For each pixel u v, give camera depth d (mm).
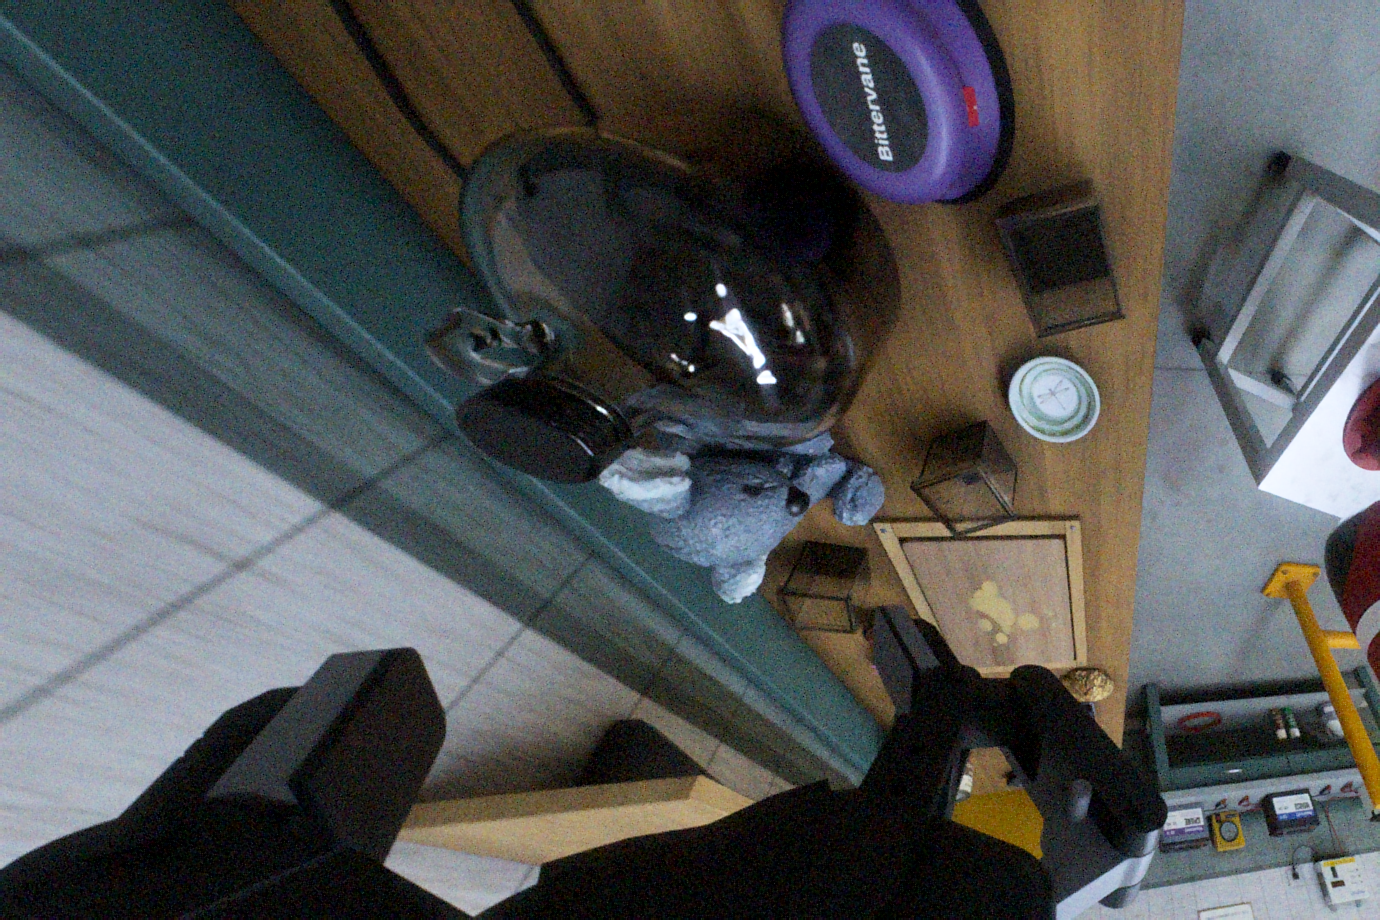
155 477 245
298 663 287
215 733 66
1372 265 1220
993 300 427
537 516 416
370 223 308
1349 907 2623
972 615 752
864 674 862
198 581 256
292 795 60
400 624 330
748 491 393
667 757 457
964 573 675
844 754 890
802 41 218
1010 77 324
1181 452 1584
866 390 472
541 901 56
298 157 280
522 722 399
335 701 70
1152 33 318
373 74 284
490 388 176
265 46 271
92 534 229
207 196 251
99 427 232
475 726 368
